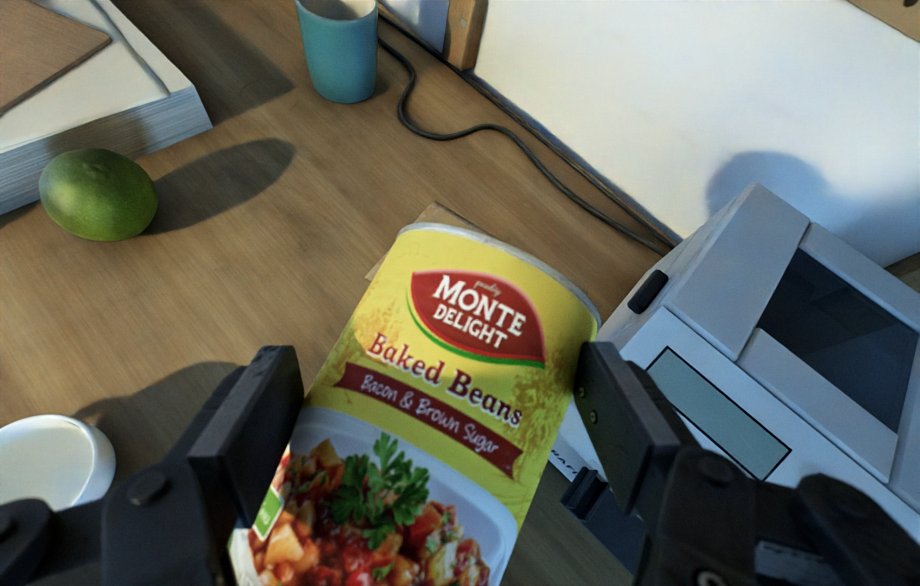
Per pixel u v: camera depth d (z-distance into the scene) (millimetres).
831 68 302
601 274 416
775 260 261
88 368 291
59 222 293
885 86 288
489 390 94
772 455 209
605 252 431
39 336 295
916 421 221
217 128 415
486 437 92
